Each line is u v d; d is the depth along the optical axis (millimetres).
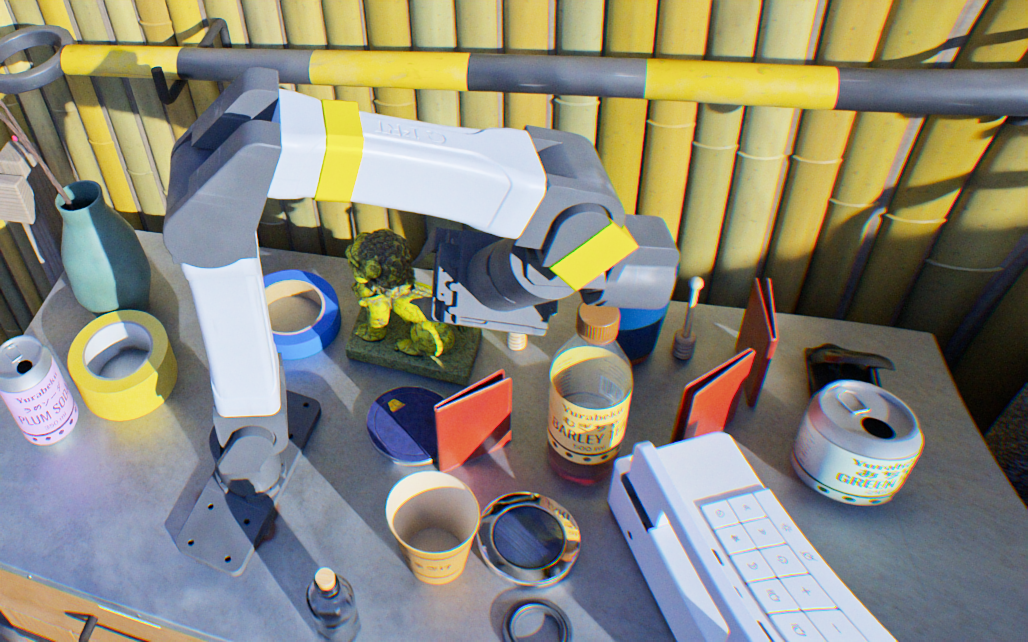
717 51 807
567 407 729
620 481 727
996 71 609
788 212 881
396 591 761
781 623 603
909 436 655
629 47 839
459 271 746
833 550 692
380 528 809
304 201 1161
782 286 940
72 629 994
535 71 744
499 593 735
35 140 1319
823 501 719
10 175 1144
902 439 654
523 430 848
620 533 745
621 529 743
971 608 660
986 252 826
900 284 882
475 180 587
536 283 637
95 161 1294
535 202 585
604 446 744
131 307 1050
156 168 1249
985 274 843
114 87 1165
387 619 744
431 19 908
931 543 688
